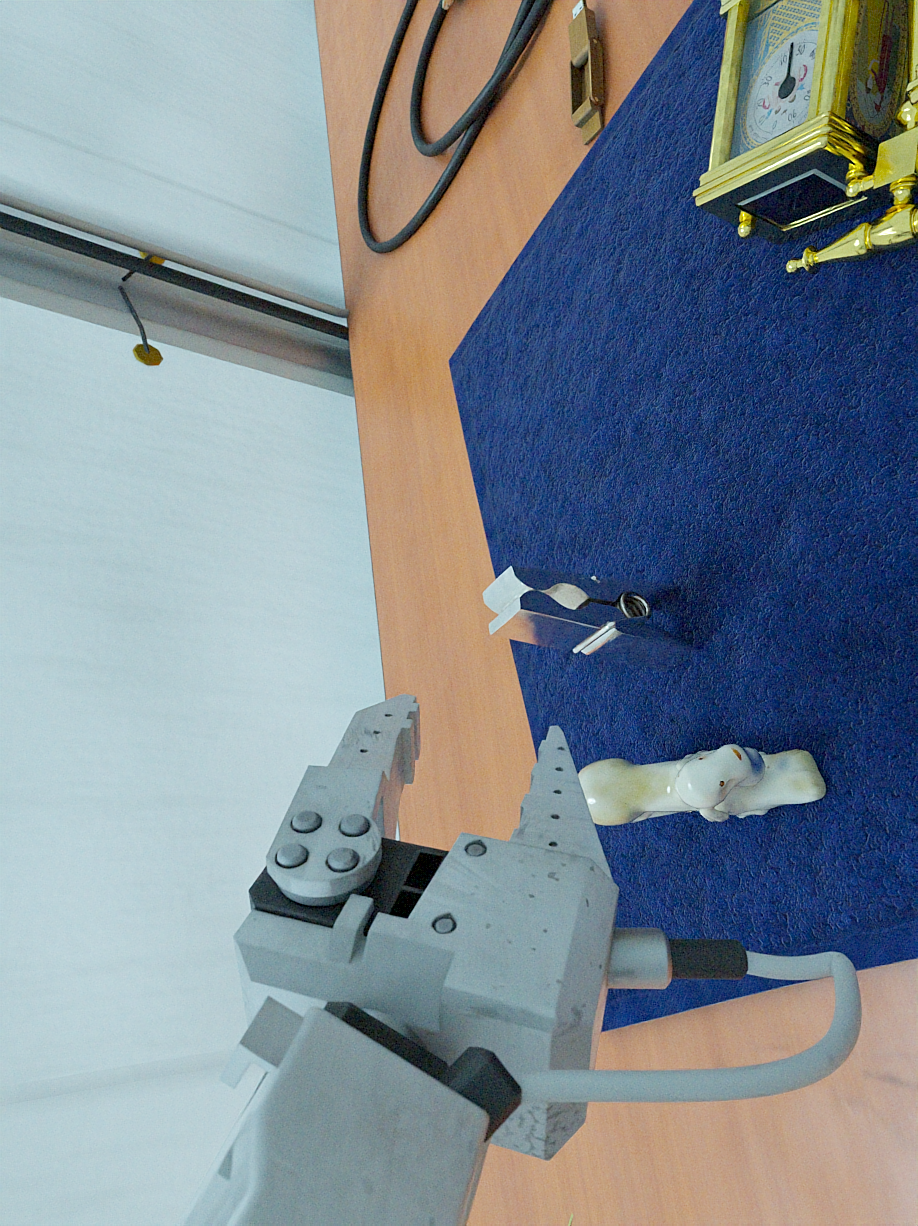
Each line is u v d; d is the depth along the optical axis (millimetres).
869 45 234
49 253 576
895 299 247
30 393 520
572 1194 318
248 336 628
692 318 318
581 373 374
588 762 335
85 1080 374
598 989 143
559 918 150
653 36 369
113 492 518
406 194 584
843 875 236
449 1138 114
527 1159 342
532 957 142
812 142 227
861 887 231
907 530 234
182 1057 397
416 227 556
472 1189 123
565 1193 321
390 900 160
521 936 147
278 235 710
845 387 257
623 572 333
